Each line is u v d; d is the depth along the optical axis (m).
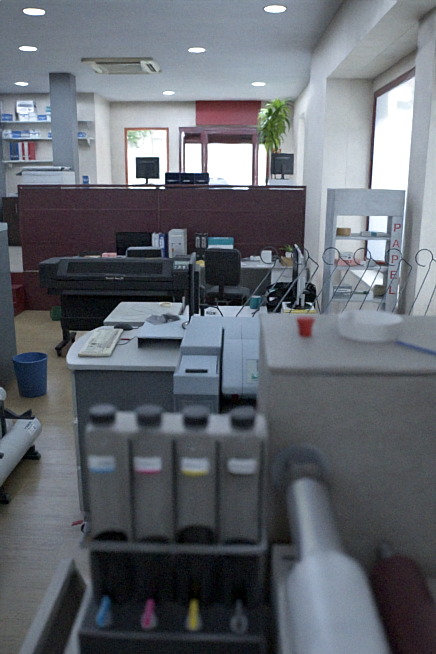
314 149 6.509
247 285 7.493
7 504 3.119
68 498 3.192
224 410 2.080
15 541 2.796
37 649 1.038
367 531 1.008
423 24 3.430
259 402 1.222
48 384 4.961
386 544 1.007
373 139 5.757
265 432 0.892
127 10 5.129
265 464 0.899
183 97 10.827
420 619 0.787
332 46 5.308
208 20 5.466
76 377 2.657
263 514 0.922
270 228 7.369
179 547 0.861
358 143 5.829
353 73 5.374
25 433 3.533
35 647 1.036
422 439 0.960
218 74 8.381
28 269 7.600
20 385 4.633
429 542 1.010
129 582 0.906
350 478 0.982
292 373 0.942
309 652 0.556
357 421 0.955
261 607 0.899
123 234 7.078
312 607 0.605
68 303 5.840
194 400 1.962
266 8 5.039
